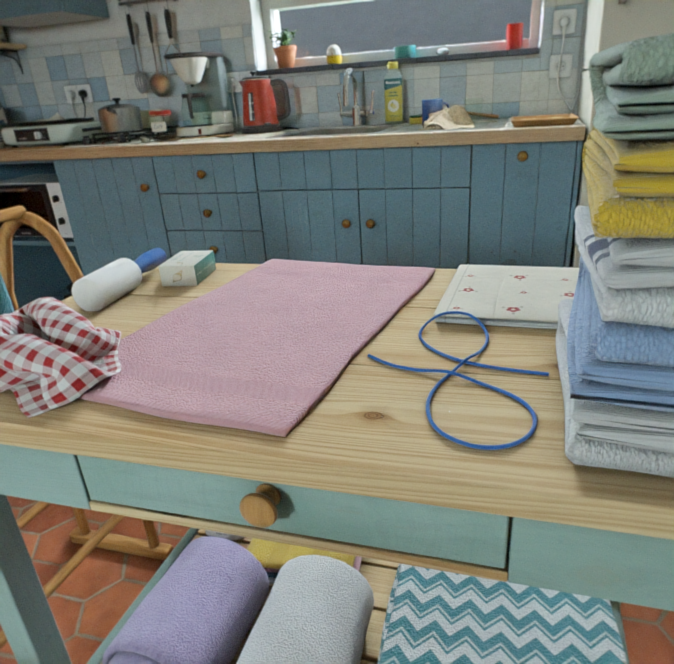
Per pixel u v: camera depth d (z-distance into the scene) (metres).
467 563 0.518
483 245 2.023
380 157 1.996
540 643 0.727
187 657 0.782
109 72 2.746
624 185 0.334
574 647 0.718
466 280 0.814
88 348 0.628
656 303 0.360
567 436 0.456
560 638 0.732
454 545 0.509
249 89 2.366
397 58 2.369
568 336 0.483
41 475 0.635
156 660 0.767
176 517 0.601
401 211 2.055
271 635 0.782
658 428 0.390
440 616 0.773
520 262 2.011
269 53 2.615
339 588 0.858
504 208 1.950
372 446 0.473
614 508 0.396
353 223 2.125
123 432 0.517
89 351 0.635
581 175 1.875
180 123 2.753
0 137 2.564
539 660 0.705
